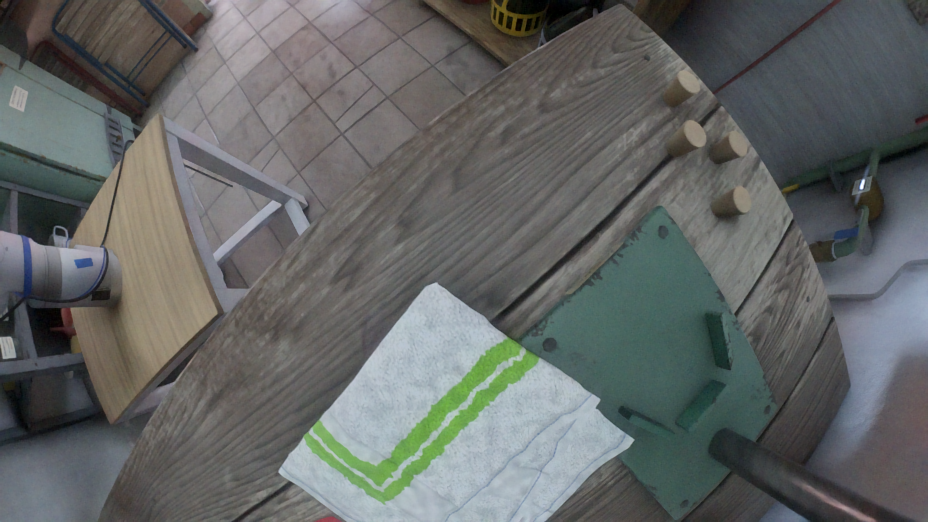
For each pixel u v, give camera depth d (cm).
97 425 53.9
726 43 60.8
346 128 111.8
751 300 23.1
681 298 21.9
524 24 97.5
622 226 23.3
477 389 20.9
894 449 9.9
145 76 102.7
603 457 21.0
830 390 22.5
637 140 23.7
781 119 61.1
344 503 20.9
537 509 21.4
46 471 22.5
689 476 21.1
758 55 54.2
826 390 22.5
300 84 113.2
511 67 24.0
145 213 38.6
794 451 22.1
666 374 21.6
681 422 20.6
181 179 42.2
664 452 21.2
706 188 23.5
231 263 109.2
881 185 32.4
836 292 35.8
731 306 23.0
